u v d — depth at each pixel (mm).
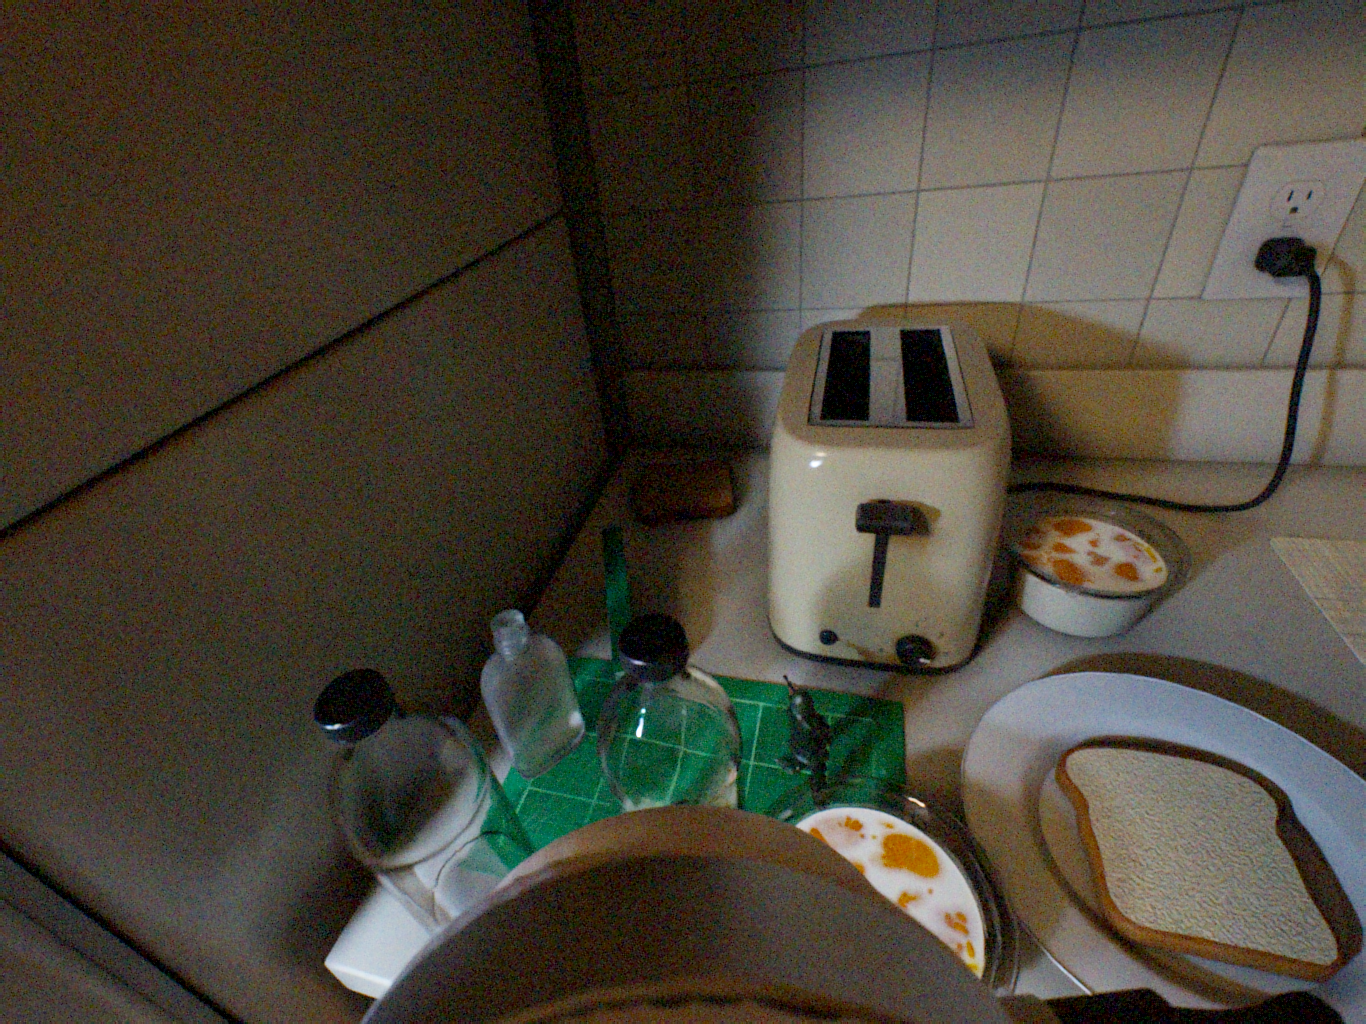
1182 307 597
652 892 54
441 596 511
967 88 549
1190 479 640
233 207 322
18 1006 256
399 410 450
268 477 351
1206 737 402
